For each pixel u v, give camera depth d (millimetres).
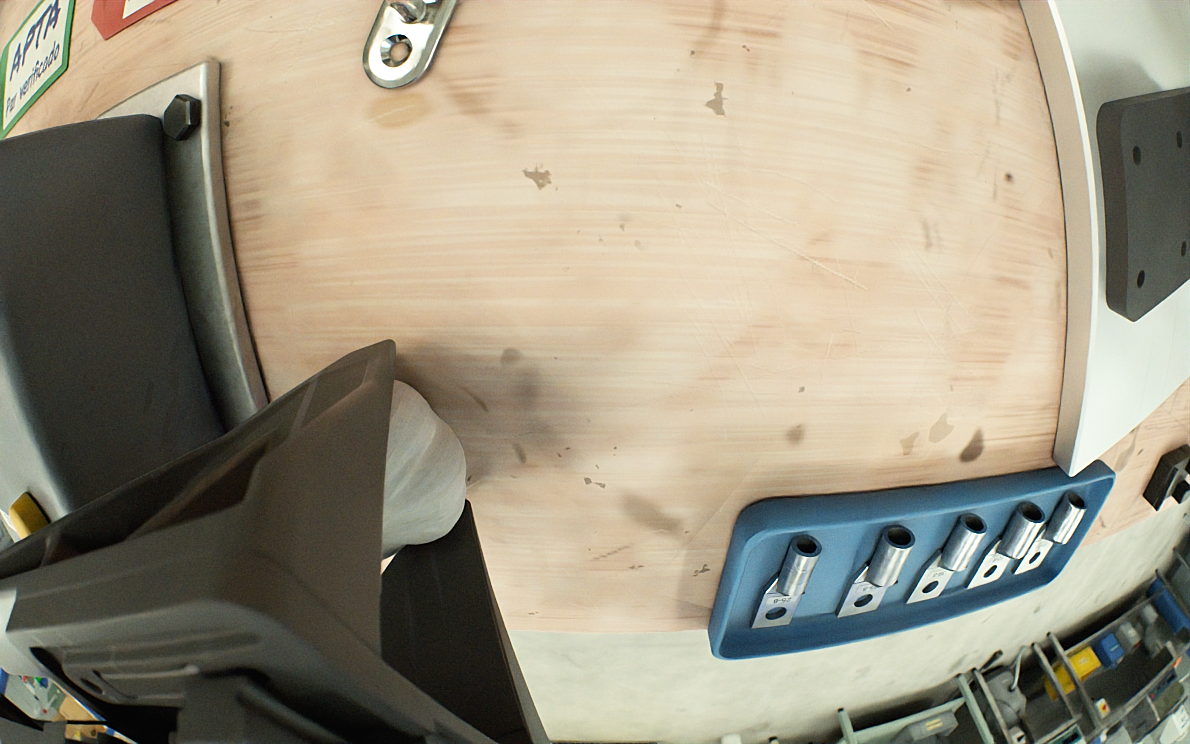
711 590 163
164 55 78
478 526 148
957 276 113
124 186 70
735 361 123
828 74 92
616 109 97
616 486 140
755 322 119
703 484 141
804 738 2117
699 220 108
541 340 120
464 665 92
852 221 107
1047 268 110
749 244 110
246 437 75
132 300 80
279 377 124
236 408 119
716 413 130
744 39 89
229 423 122
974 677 1908
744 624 168
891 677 1833
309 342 119
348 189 102
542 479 139
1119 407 117
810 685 1770
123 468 75
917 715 1804
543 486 140
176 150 85
